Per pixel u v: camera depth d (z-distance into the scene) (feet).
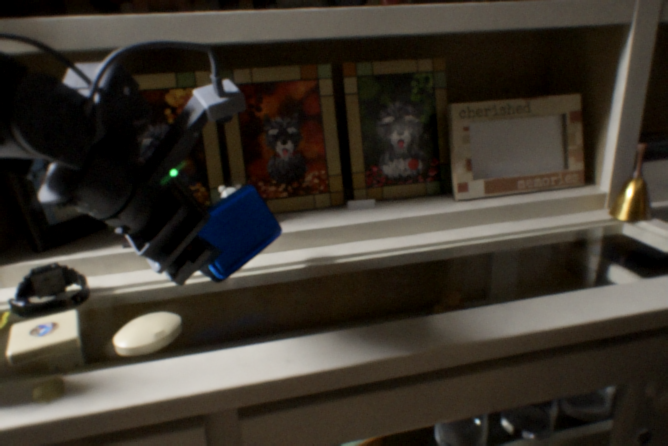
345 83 2.557
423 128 2.662
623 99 2.469
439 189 2.717
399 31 2.112
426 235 2.434
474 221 2.507
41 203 2.221
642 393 2.012
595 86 2.681
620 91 2.473
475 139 2.602
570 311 1.701
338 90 2.794
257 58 2.641
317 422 1.683
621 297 1.774
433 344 1.553
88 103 1.228
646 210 2.470
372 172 2.632
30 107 1.084
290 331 3.149
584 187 2.729
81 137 1.232
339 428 1.713
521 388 1.849
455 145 2.547
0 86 1.066
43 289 1.951
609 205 2.663
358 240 2.392
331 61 2.735
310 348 1.564
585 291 1.828
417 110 2.645
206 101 1.427
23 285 1.888
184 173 2.416
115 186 1.381
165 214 1.528
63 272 1.972
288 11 1.987
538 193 2.665
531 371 1.832
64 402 1.372
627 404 2.040
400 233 2.432
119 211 1.435
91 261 2.133
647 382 1.998
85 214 2.371
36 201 2.173
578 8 2.262
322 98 2.532
